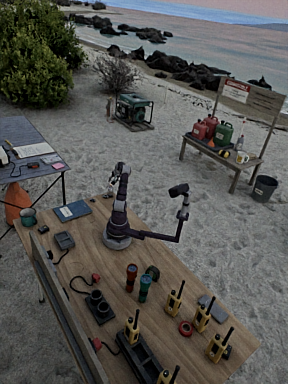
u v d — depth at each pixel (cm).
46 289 118.8
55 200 297.1
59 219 164.6
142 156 412.8
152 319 118.4
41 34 686.1
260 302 219.5
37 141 248.5
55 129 457.0
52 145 406.4
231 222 303.1
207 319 110.5
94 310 117.1
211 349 103.9
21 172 202.4
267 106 333.7
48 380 157.1
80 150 404.0
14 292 200.4
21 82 494.1
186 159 423.0
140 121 504.2
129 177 356.8
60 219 163.5
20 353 167.0
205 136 398.5
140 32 2845.8
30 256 138.7
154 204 313.6
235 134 546.7
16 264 221.1
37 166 209.5
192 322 118.5
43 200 294.6
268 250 272.3
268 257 263.9
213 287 226.2
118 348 106.6
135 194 325.7
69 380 158.3
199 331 115.1
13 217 245.4
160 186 347.7
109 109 532.7
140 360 102.1
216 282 230.9
